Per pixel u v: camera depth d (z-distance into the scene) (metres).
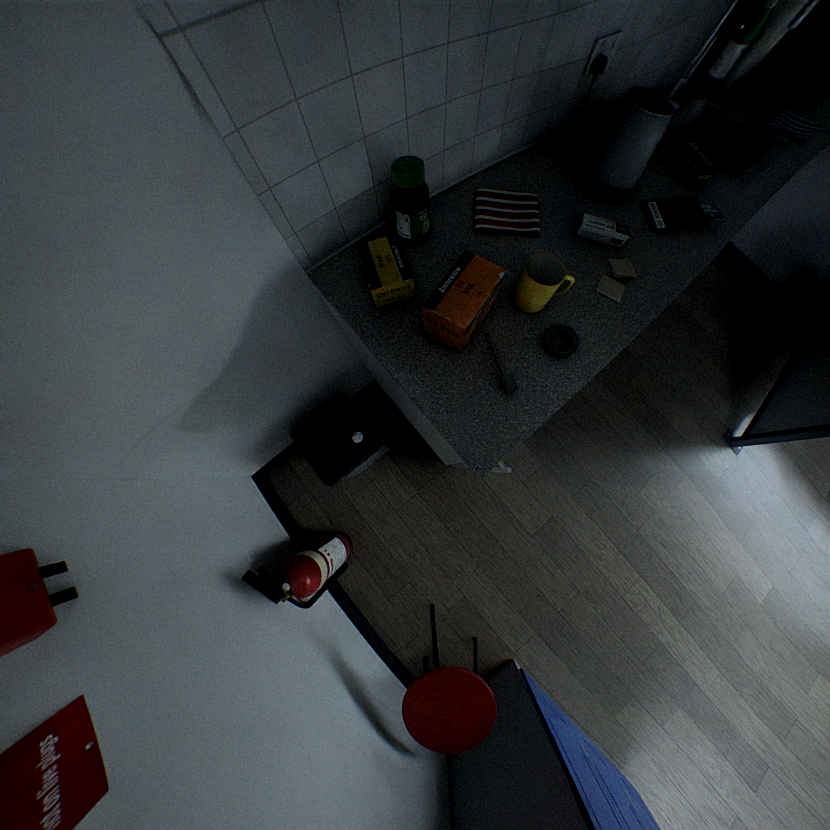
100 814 0.289
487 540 1.288
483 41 0.378
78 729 0.305
